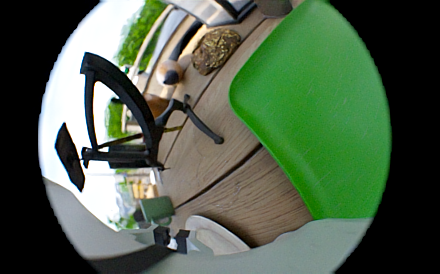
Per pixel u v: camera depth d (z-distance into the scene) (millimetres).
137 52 1449
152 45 1598
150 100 235
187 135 202
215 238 130
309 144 66
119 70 59
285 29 58
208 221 127
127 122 809
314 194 52
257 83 103
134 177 1500
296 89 73
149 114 124
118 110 2360
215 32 118
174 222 260
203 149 167
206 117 166
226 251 110
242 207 112
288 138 81
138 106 104
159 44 608
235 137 127
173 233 2169
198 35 226
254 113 103
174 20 437
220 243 121
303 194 54
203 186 163
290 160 74
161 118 136
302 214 61
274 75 88
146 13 730
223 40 117
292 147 77
